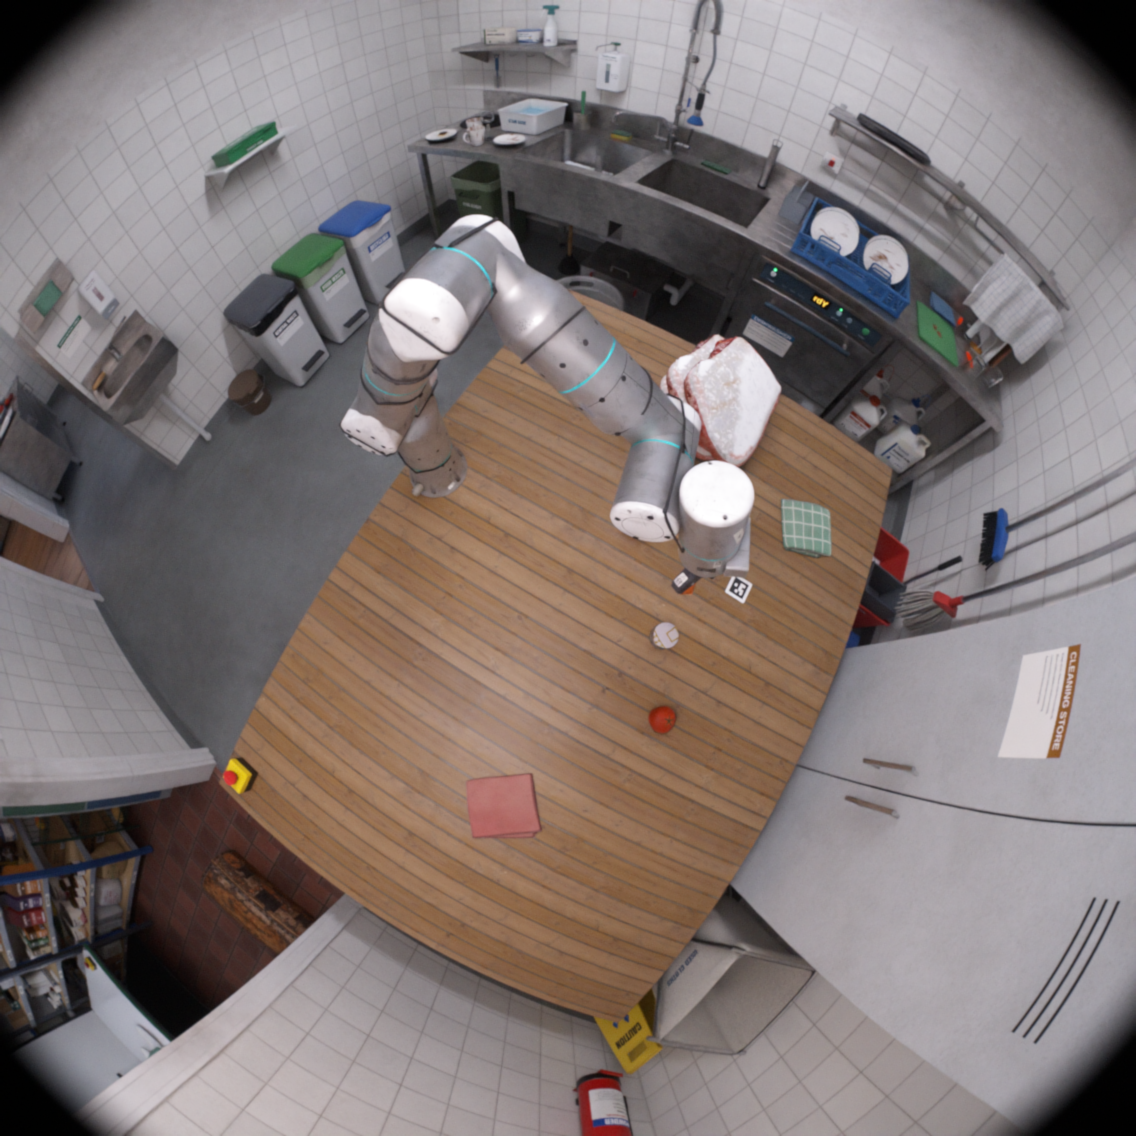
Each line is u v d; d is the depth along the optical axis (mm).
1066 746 307
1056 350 832
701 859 896
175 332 1377
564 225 2206
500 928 836
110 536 1804
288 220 1543
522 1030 1031
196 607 1732
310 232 1724
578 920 849
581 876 882
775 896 783
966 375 1168
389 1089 484
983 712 546
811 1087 372
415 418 836
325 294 1783
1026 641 506
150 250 951
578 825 917
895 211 1118
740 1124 371
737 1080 580
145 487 1892
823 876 695
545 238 2411
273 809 882
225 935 1270
